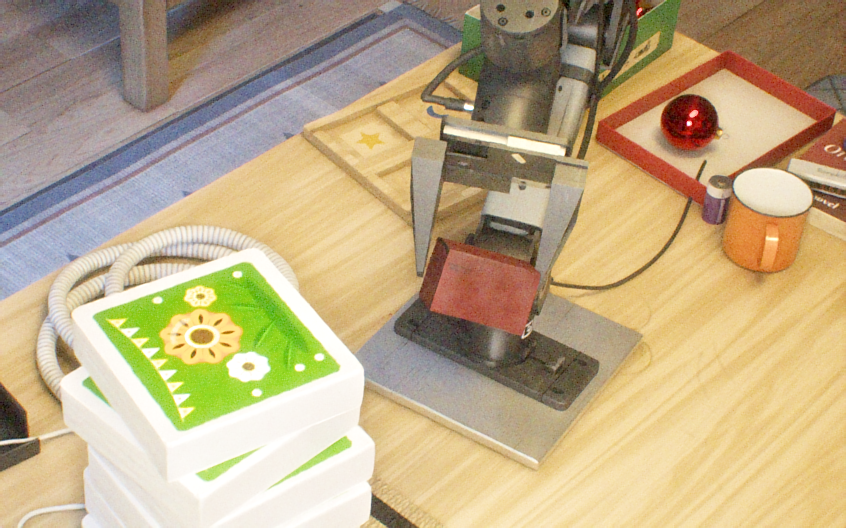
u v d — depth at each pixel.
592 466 1.655
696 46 2.206
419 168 1.399
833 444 1.700
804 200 1.882
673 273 1.874
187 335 1.342
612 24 1.714
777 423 1.716
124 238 1.850
